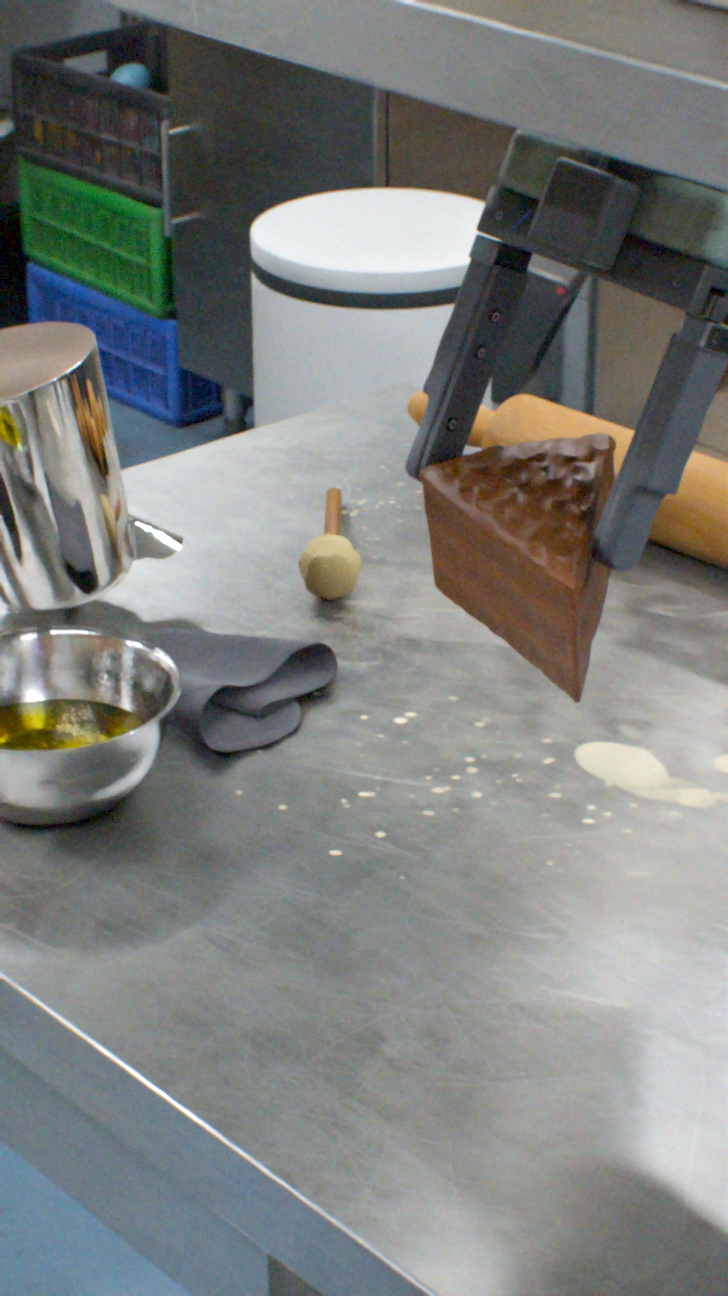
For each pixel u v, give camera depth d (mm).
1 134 4543
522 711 1393
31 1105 1348
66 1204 2480
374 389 3033
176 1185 1259
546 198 1104
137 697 1346
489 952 1192
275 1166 1057
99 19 4565
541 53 769
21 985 1170
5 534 1438
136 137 4203
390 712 1393
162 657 1328
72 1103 1314
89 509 1442
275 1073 1112
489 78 788
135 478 1667
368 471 1676
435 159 3634
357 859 1263
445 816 1298
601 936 1203
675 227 1093
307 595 1518
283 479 1665
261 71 3697
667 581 1532
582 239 1093
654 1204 1035
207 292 3940
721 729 1375
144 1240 1299
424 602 1509
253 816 1299
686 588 1524
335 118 3607
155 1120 1110
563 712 1392
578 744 1362
